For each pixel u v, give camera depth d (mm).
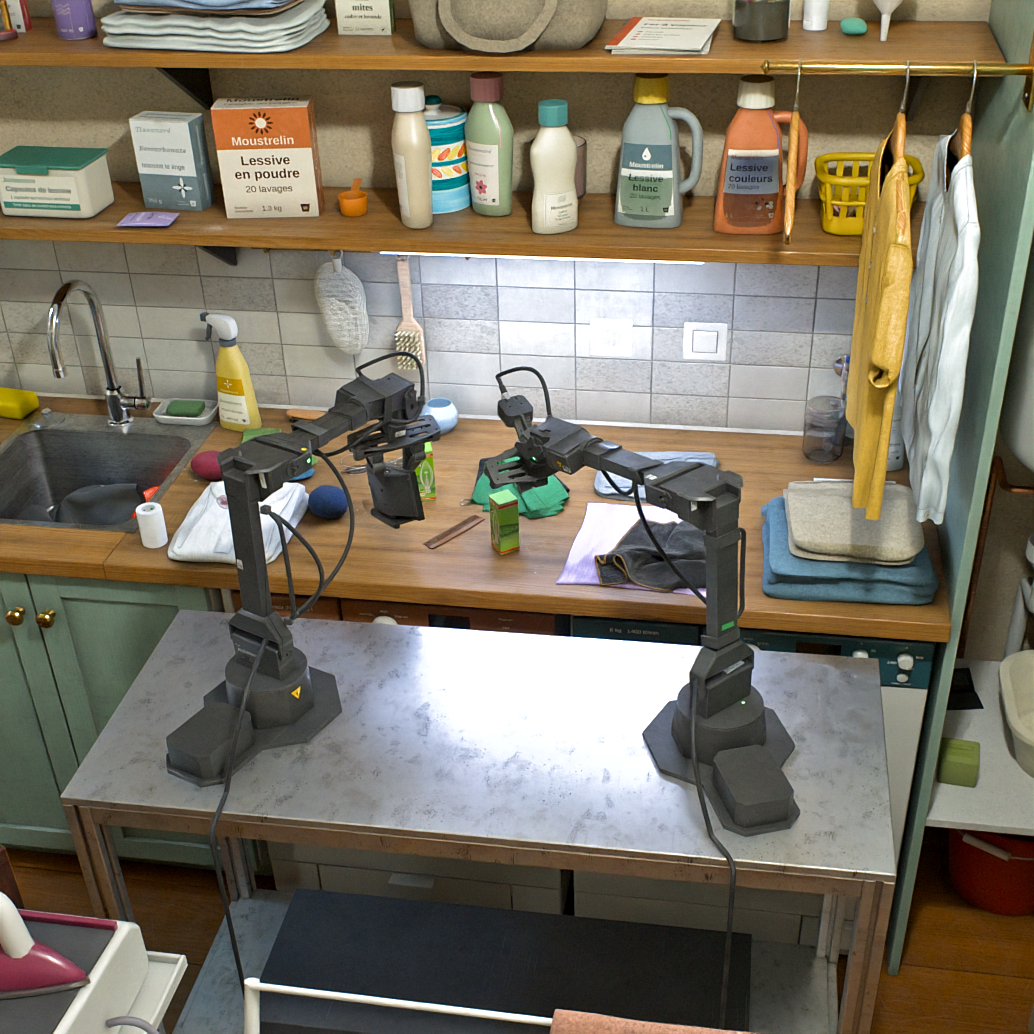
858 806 1952
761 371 2727
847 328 2647
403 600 2392
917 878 2943
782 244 2333
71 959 1589
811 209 2474
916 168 2318
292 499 2579
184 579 2450
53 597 2554
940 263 1931
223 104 2442
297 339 2865
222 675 2253
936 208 2072
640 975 2443
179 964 1717
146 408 2881
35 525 2579
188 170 2532
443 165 2469
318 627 2358
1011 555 2870
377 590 2390
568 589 2348
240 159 2471
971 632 2992
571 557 2427
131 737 2129
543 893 2811
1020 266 1908
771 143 2294
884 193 1895
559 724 2123
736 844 1897
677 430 2818
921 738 2493
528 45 2220
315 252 2749
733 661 1982
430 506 2594
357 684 2222
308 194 2505
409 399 2207
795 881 1880
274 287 2808
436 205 2507
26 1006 1526
